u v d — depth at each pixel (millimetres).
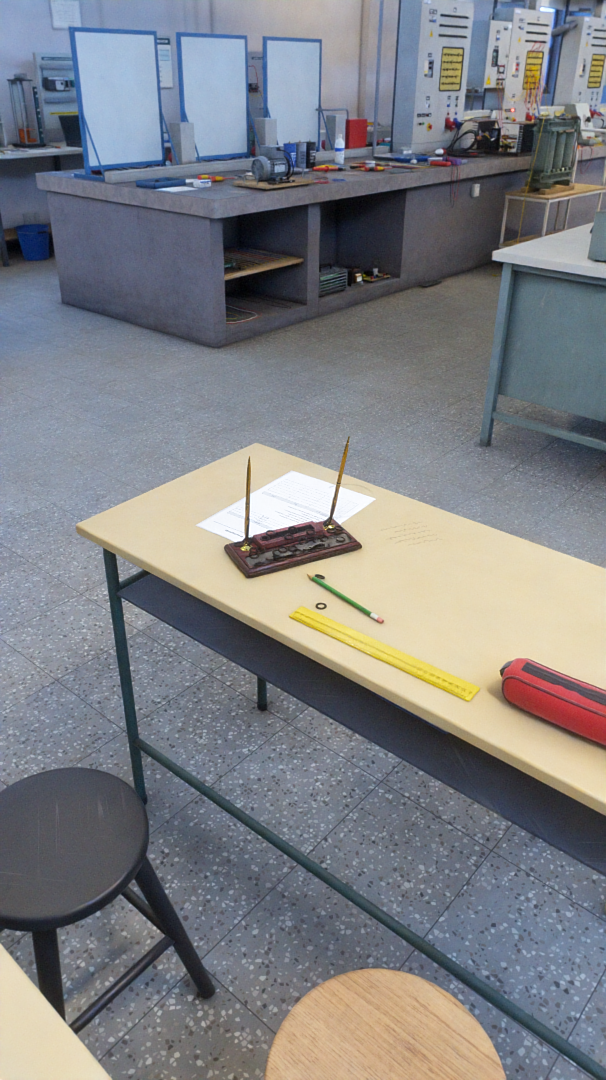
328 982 1054
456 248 6581
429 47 6539
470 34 6898
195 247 4653
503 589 1318
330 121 6450
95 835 1252
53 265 6801
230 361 4660
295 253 5283
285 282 5434
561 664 1154
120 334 5096
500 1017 1457
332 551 1394
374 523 1503
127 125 5169
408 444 3667
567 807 1111
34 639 2394
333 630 1211
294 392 4232
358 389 4284
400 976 1062
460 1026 1008
